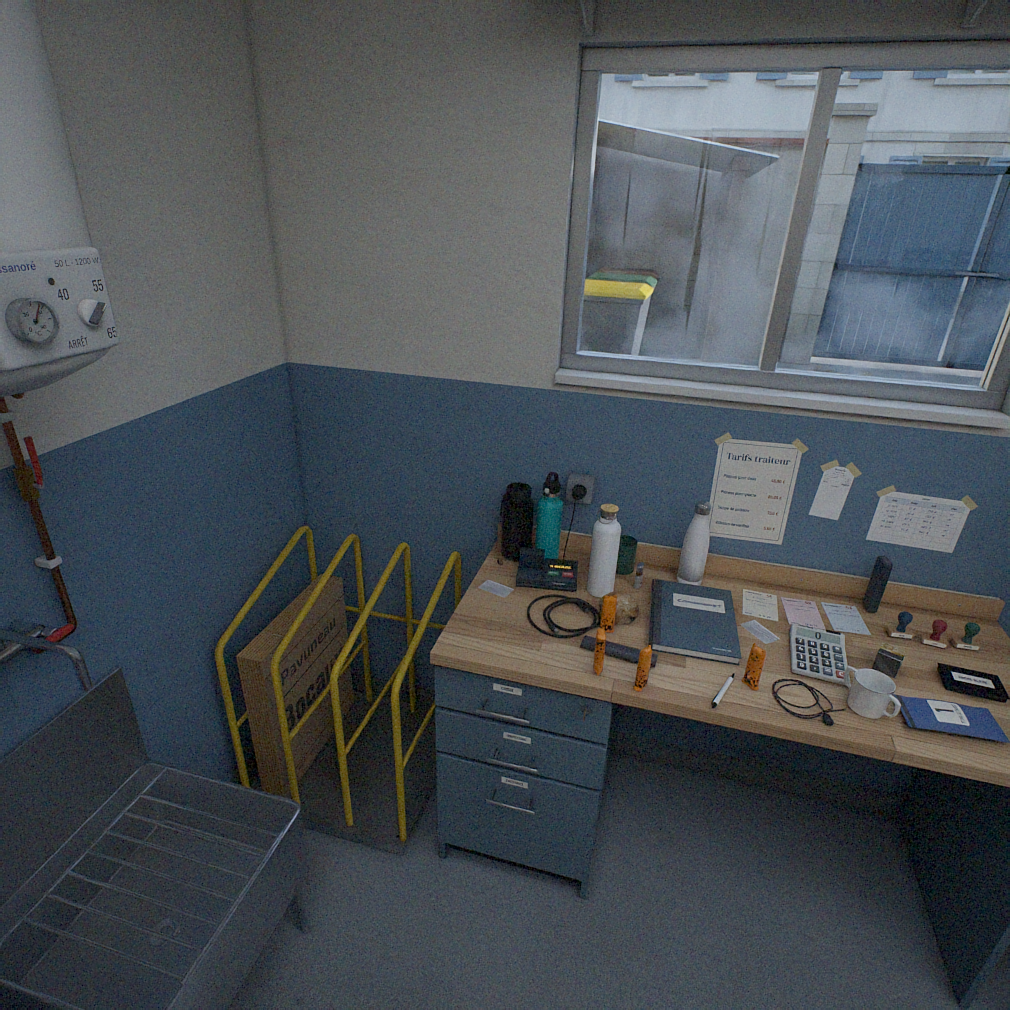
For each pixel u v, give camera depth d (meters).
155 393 1.475
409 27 1.495
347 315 1.841
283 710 1.787
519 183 1.572
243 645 1.953
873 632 1.628
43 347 0.780
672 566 1.880
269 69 1.617
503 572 1.832
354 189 1.686
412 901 1.762
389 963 1.618
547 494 1.789
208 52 1.480
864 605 1.721
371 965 1.612
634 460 1.793
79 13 1.172
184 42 1.410
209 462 1.686
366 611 1.817
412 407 1.910
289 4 1.542
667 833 1.980
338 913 1.726
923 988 1.606
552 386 1.766
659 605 1.667
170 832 1.657
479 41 1.469
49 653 1.304
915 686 1.447
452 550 2.090
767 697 1.398
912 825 1.942
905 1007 1.566
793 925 1.737
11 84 0.712
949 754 1.267
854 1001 1.575
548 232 1.602
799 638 1.557
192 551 1.672
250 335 1.773
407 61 1.526
